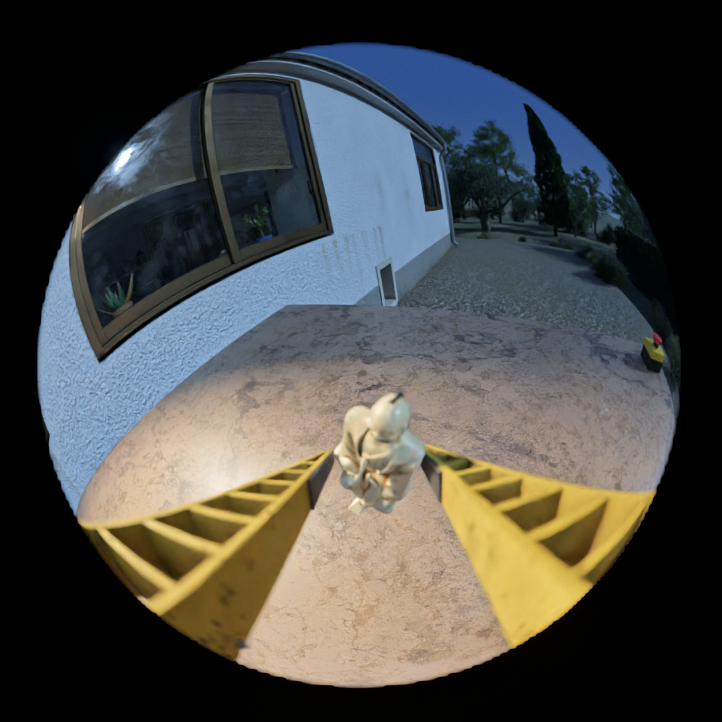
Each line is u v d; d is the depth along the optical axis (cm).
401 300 267.7
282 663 8.2
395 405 7.0
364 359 51.9
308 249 135.5
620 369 30.9
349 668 8.5
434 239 368.7
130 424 62.4
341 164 142.0
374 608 15.7
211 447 38.0
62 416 31.5
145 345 67.1
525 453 26.5
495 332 51.1
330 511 26.4
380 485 9.1
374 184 185.0
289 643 11.7
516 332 49.5
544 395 33.3
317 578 19.3
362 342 57.8
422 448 7.9
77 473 33.5
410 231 271.2
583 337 42.4
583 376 33.5
